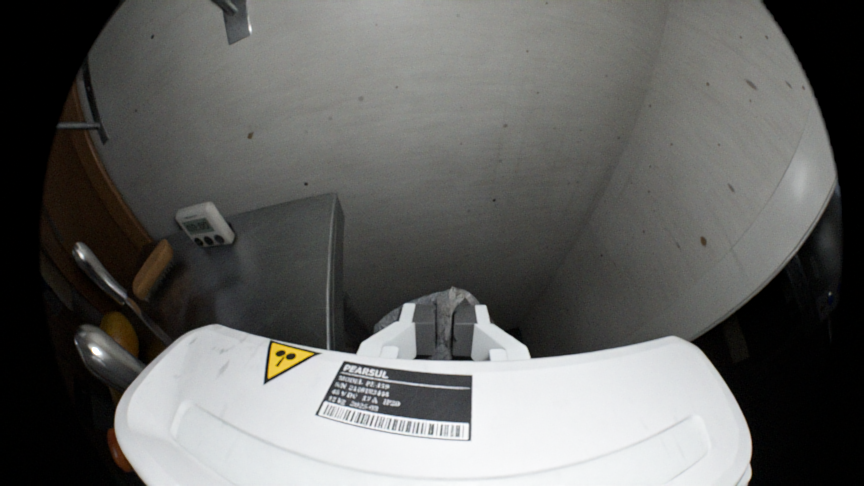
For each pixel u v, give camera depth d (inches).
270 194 11.76
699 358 2.12
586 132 12.48
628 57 8.56
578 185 15.90
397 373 2.59
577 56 8.79
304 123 9.46
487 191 14.99
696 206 8.98
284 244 9.90
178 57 4.39
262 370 2.32
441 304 4.50
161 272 7.91
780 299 19.59
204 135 7.87
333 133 10.25
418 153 12.12
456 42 8.11
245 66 6.48
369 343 3.49
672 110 8.90
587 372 2.47
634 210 14.11
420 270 20.15
